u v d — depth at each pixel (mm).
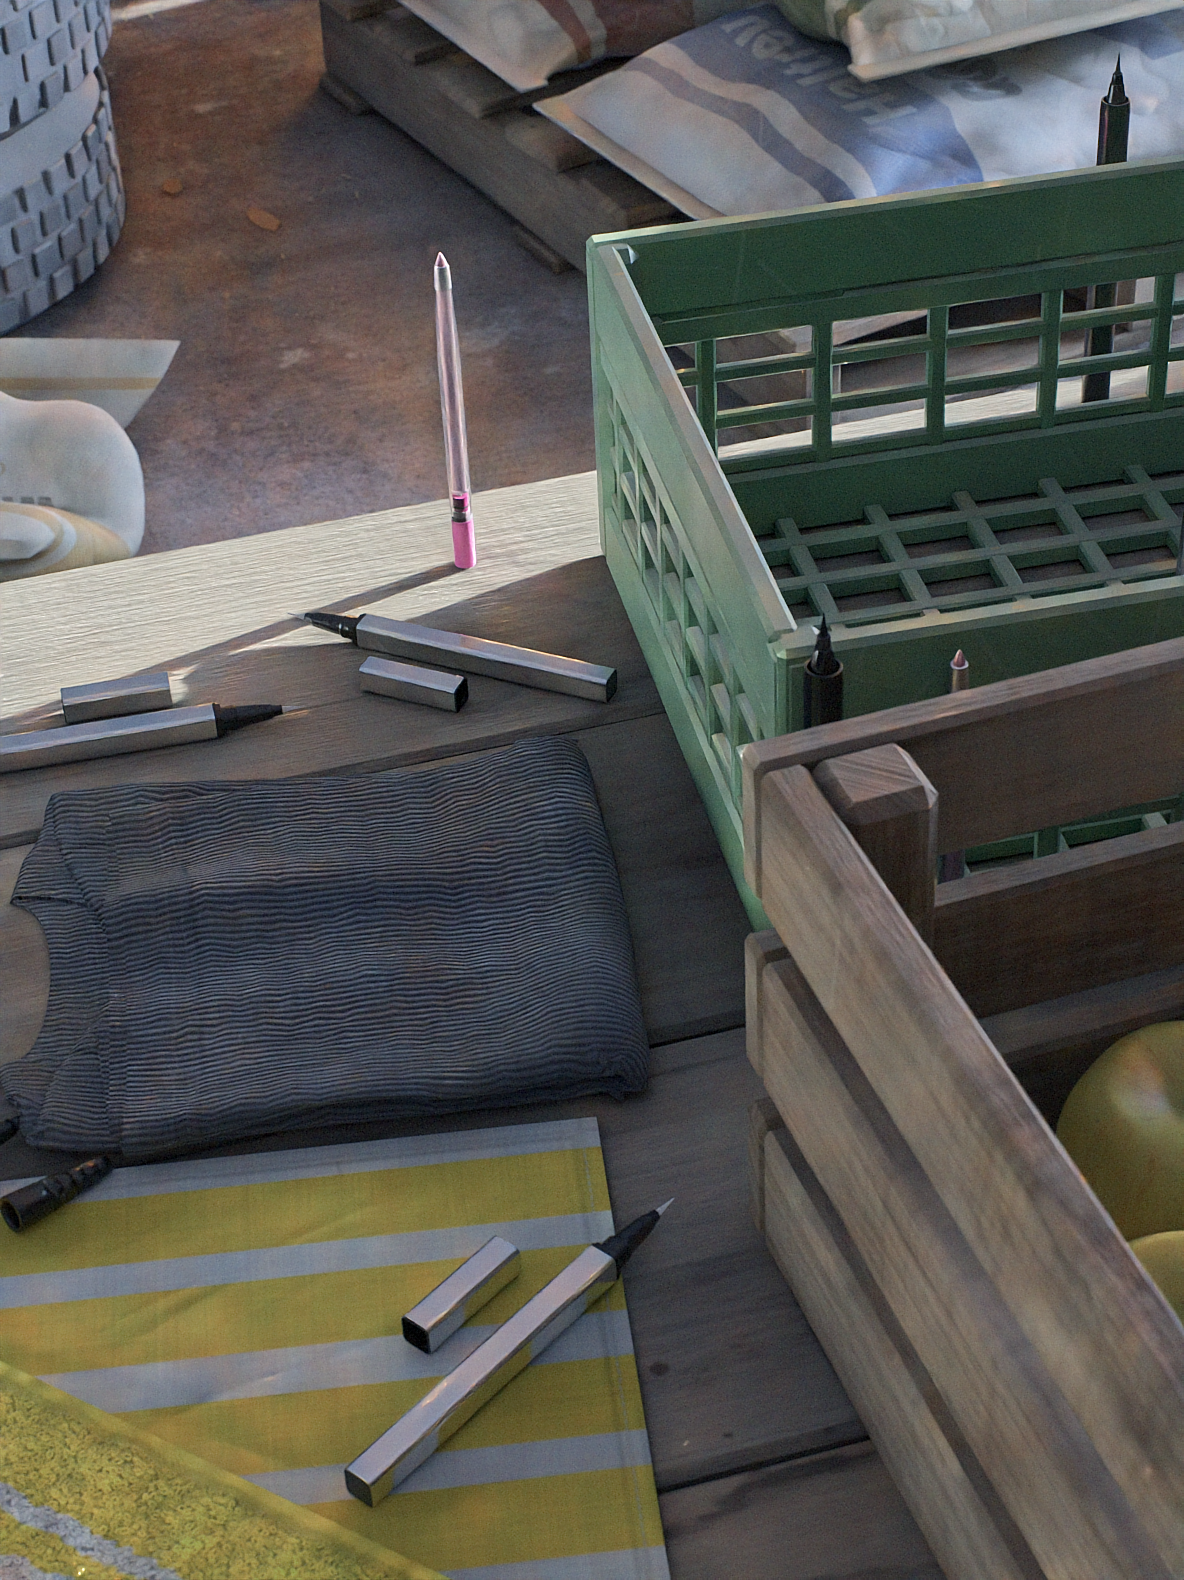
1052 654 840
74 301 2911
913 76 2666
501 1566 737
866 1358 746
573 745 977
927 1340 694
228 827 953
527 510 1126
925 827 710
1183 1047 769
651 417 954
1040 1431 633
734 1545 742
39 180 2775
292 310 2878
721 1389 781
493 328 2833
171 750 1015
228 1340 799
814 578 1066
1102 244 1058
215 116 3233
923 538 1093
